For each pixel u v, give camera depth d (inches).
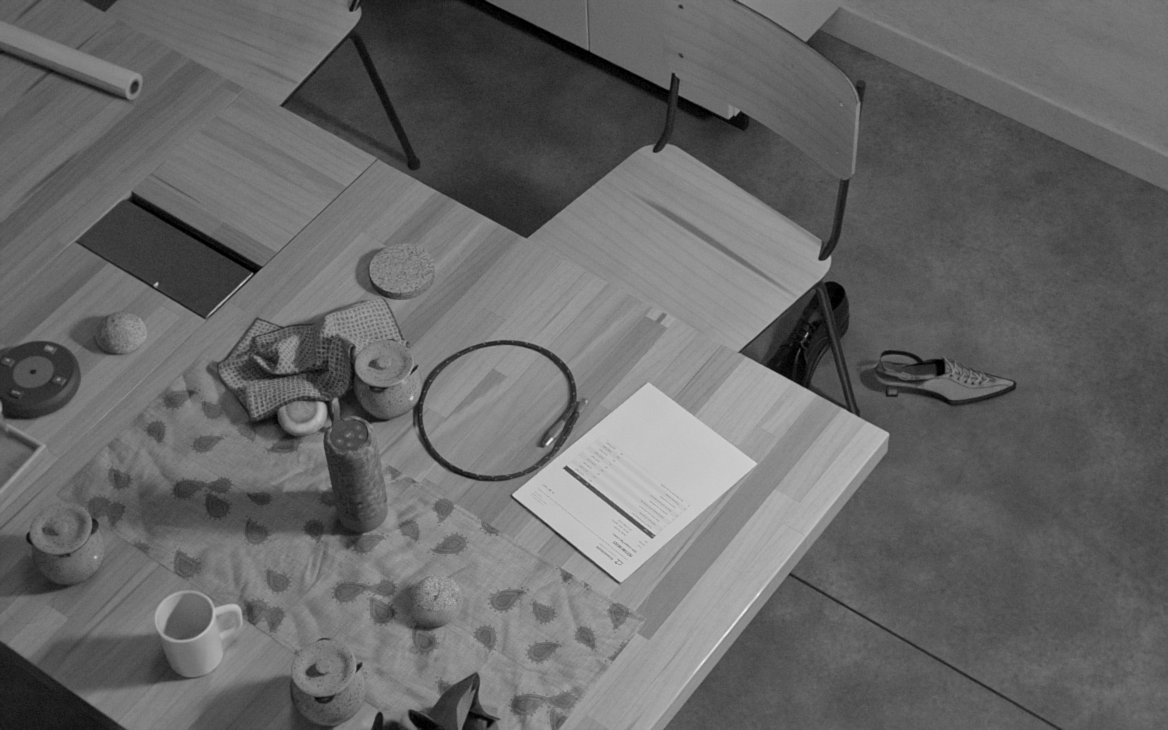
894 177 185.32
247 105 151.40
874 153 187.02
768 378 135.87
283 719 122.90
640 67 187.26
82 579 127.56
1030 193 183.73
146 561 129.47
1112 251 179.68
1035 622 159.24
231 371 137.14
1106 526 163.91
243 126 150.23
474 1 199.82
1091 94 182.14
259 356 138.11
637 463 132.19
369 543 129.62
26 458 133.83
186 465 133.45
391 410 133.35
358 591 127.68
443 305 140.24
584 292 140.47
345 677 120.24
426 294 140.83
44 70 154.13
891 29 190.68
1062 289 177.50
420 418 134.60
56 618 127.35
